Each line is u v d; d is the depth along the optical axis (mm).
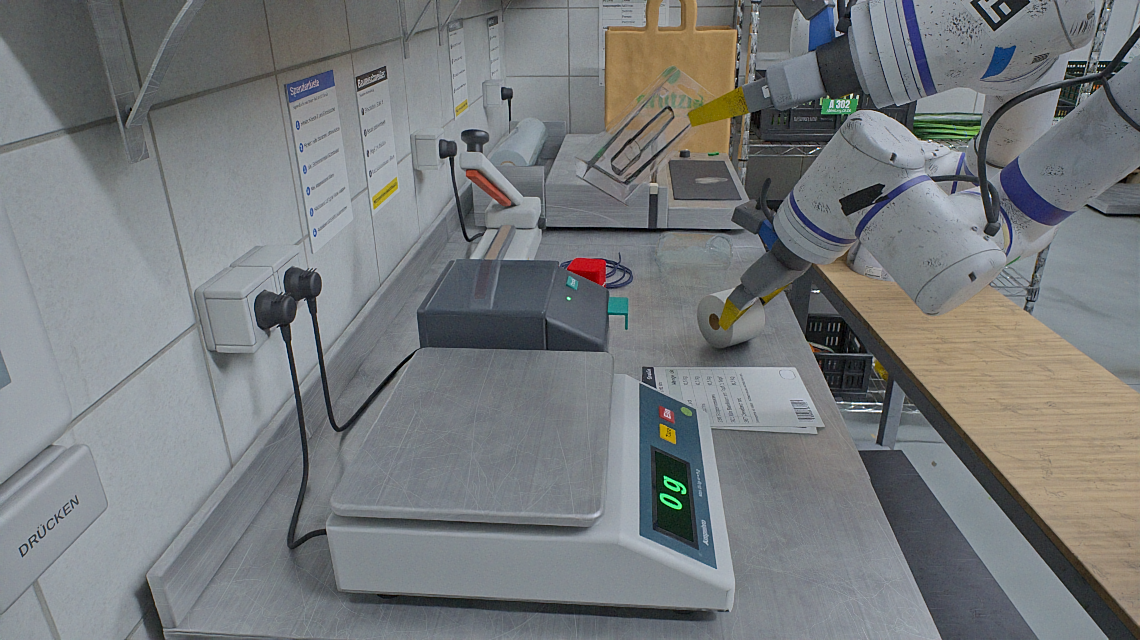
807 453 860
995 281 3691
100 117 584
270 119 856
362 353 1065
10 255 388
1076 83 755
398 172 1326
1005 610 1484
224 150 762
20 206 510
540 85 2402
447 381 787
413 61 1400
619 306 972
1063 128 787
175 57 677
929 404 1265
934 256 790
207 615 652
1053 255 4012
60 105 543
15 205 505
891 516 1742
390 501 609
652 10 1920
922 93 658
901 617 641
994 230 799
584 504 603
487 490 621
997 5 591
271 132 859
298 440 865
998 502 1069
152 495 658
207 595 673
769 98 697
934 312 815
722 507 706
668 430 776
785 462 845
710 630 631
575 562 616
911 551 1637
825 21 683
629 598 627
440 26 1490
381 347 1116
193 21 703
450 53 1663
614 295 1284
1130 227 4423
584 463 653
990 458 1087
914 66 634
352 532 622
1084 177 780
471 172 1068
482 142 1083
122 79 571
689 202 1585
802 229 910
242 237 801
